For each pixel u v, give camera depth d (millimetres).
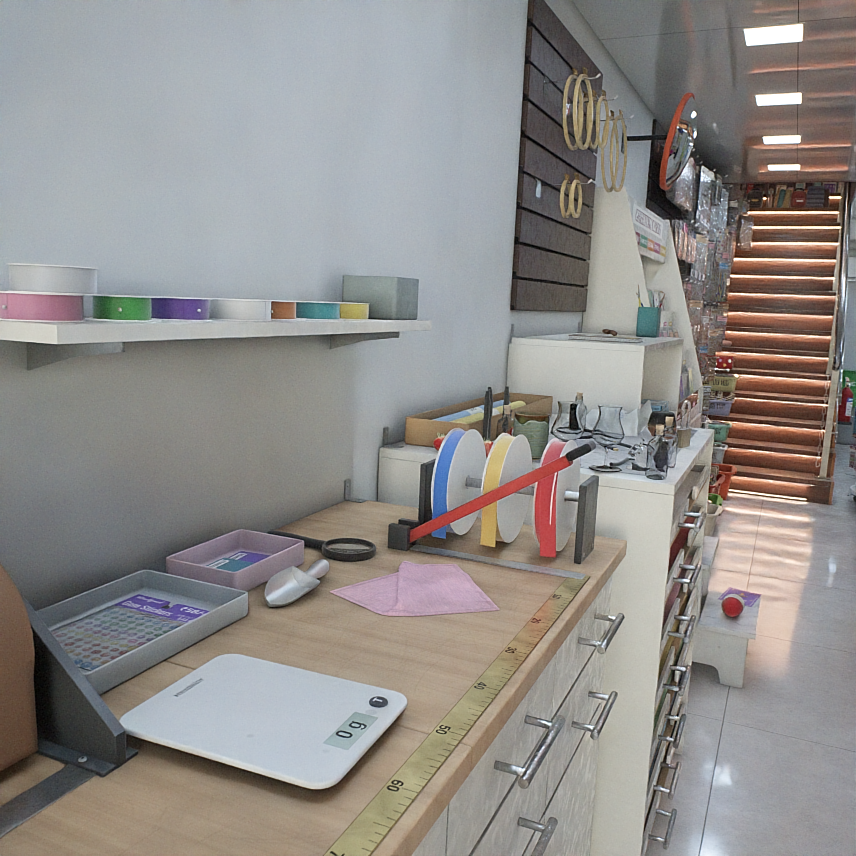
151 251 1062
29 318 788
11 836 588
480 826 853
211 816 620
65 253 938
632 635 1543
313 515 1484
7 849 575
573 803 1314
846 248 6233
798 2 2602
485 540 1283
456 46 1870
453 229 1964
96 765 673
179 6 1062
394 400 1766
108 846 582
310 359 1440
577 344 2346
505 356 2420
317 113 1380
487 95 2075
